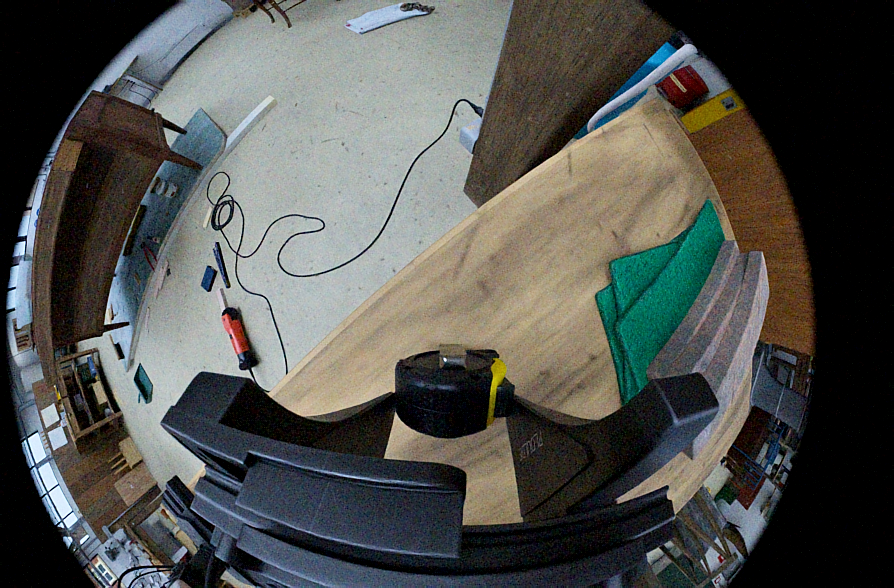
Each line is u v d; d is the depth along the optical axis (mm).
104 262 536
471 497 194
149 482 1347
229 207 863
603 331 160
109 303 1007
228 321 862
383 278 863
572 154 138
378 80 710
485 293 164
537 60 150
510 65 189
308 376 187
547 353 167
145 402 1098
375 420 112
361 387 184
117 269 939
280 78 718
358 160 793
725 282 94
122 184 395
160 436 1220
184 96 726
